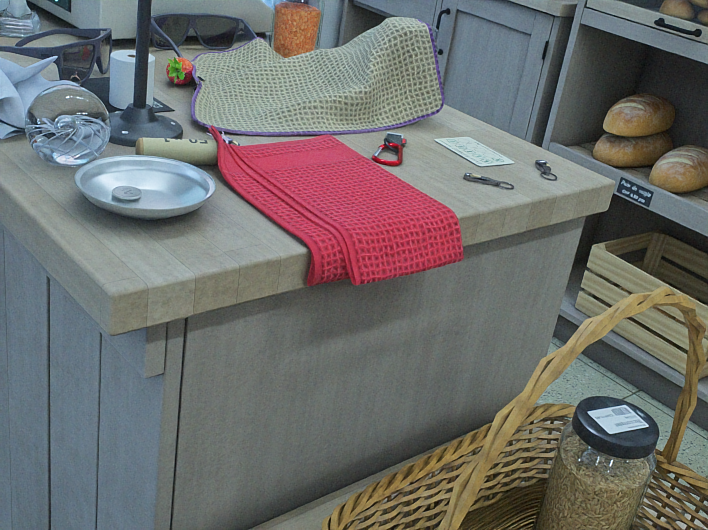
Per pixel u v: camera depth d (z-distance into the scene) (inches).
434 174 39.90
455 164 41.47
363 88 43.55
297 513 37.86
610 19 89.06
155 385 31.14
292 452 36.72
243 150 37.85
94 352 34.83
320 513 38.06
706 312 87.88
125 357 30.76
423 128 45.61
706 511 37.59
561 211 40.67
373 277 32.36
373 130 43.90
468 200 37.71
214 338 31.17
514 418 26.18
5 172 33.50
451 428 43.91
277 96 45.81
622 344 95.19
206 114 42.00
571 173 42.70
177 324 29.90
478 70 103.55
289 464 36.94
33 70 37.88
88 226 30.55
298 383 35.08
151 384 31.37
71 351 36.65
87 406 36.43
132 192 32.92
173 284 28.21
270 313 32.40
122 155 36.63
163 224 31.52
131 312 27.63
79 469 38.48
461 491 26.43
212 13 52.37
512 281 41.70
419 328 38.62
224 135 40.48
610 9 88.90
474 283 39.80
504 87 101.11
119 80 40.86
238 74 46.38
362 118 44.11
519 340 44.42
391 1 111.77
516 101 99.79
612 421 35.04
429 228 34.42
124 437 34.04
